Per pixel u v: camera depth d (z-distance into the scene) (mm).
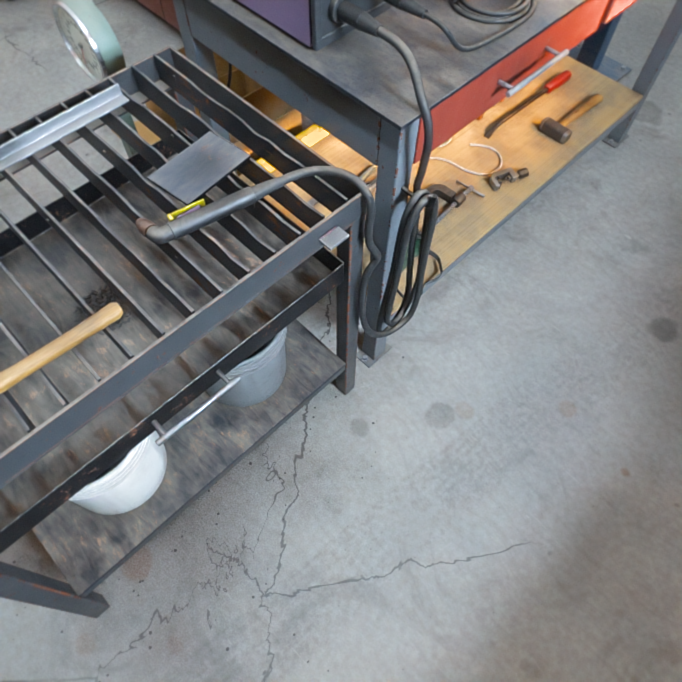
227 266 954
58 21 1357
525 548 1453
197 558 1434
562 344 1757
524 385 1685
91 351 1088
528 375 1702
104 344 1096
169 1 2340
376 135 1042
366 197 979
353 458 1569
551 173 1821
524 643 1345
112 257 1203
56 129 1048
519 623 1366
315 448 1582
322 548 1449
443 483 1536
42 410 1026
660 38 1868
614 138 2203
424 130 950
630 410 1648
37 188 2069
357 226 1048
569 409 1648
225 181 1021
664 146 2209
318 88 1082
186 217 910
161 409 978
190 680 1301
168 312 1134
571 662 1326
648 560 1441
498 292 1854
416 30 1051
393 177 1083
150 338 1104
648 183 2108
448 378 1695
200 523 1477
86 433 1005
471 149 1874
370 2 1014
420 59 1008
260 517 1486
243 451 1369
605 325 1793
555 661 1327
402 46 904
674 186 2101
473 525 1481
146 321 874
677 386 1688
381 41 1033
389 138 1020
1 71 2407
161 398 1040
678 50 2521
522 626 1363
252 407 1426
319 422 1621
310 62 1001
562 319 1803
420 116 940
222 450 1369
